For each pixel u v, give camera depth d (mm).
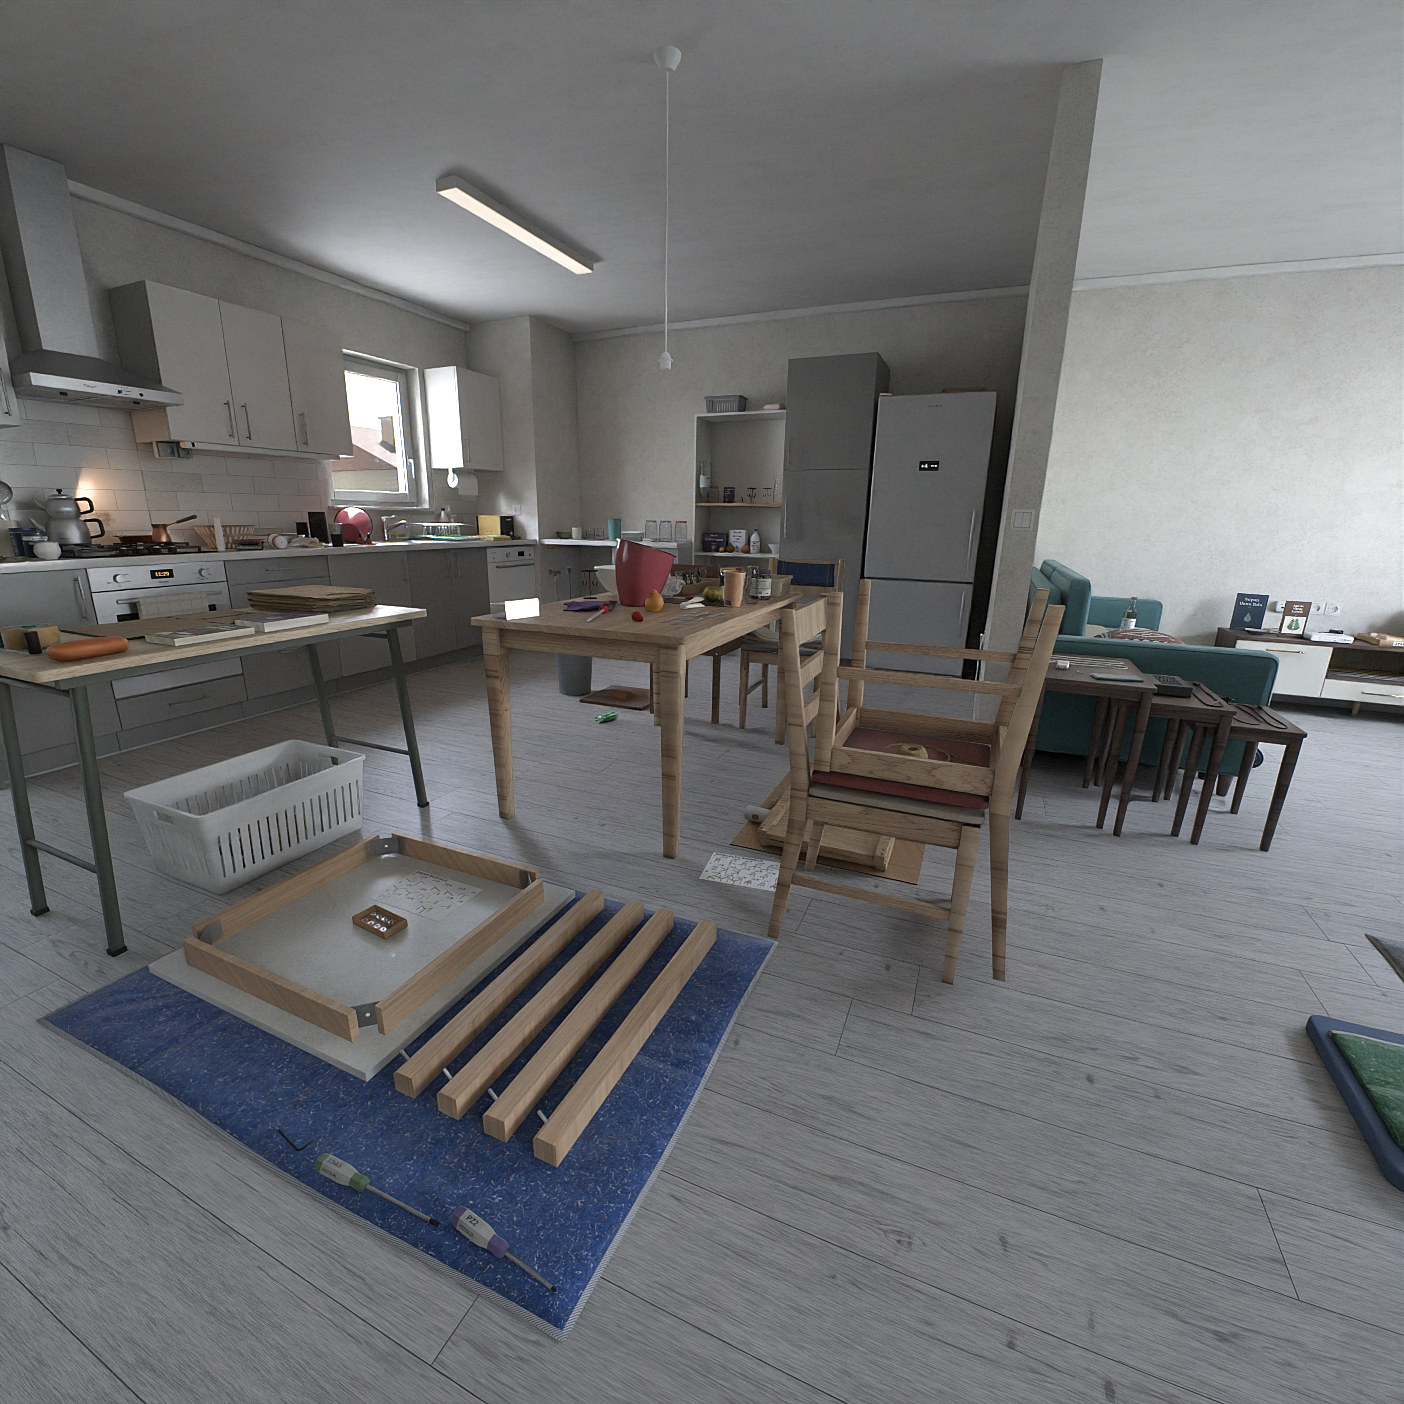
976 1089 1300
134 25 2001
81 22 1978
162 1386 818
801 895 1980
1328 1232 1020
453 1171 1117
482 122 2560
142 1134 1169
